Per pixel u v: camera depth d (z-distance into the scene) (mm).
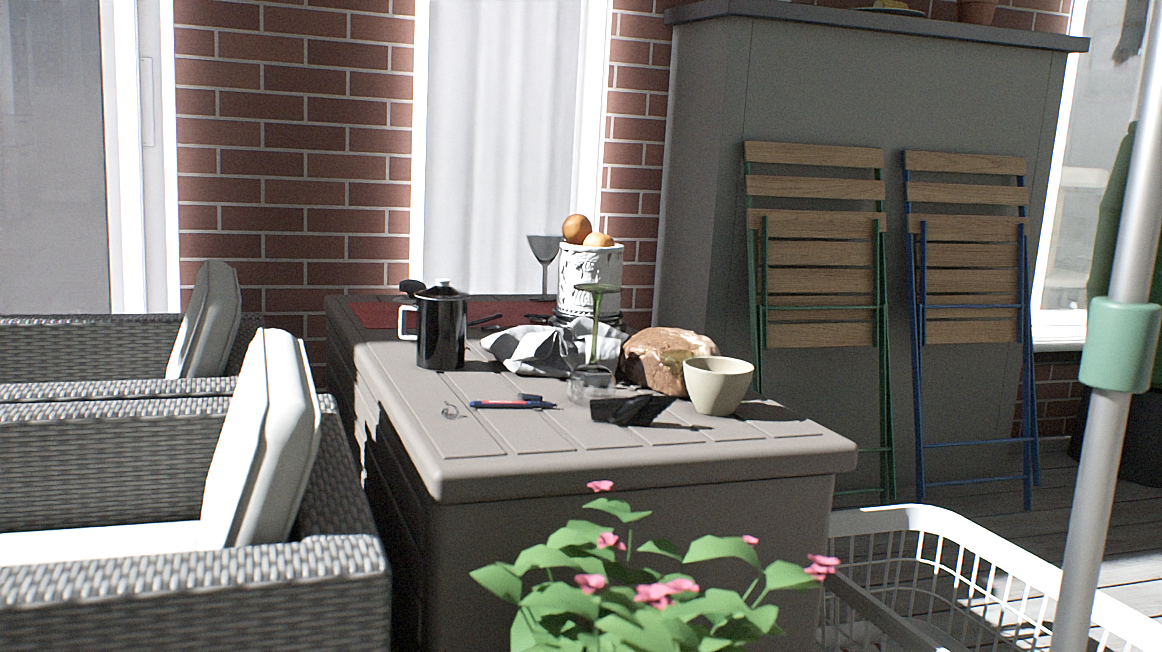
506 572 977
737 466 1241
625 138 2643
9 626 869
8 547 1312
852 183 2489
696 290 2521
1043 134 2733
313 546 1008
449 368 1544
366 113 2394
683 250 2587
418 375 1510
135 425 1415
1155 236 1072
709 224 2449
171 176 2280
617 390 1490
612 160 2643
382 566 977
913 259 2547
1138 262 1077
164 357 2069
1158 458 2929
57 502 1403
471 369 1567
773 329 2410
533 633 963
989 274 2643
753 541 1065
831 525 1845
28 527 1397
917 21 2467
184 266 2321
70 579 908
